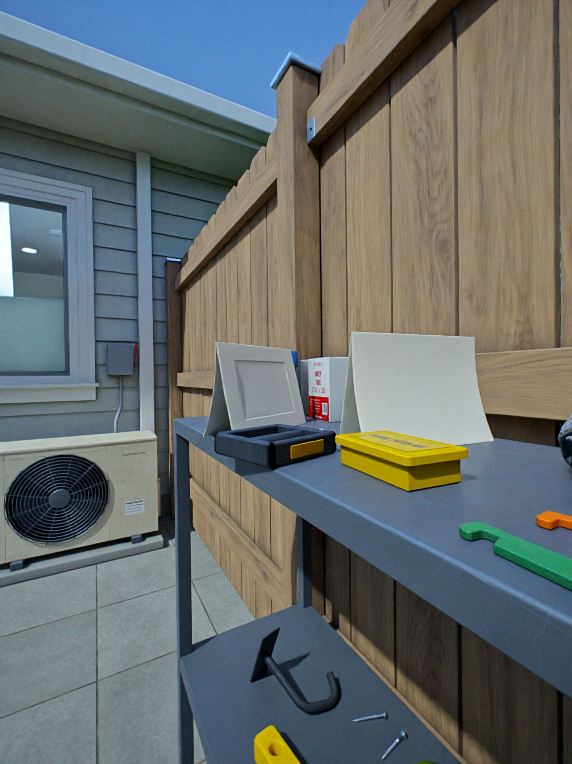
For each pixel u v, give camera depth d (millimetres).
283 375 553
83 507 1878
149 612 1441
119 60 1813
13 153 2015
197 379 1894
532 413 444
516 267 496
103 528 1887
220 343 447
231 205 1505
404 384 378
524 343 488
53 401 2114
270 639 587
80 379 2170
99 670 1158
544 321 466
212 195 2591
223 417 473
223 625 1360
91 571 1753
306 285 894
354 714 539
